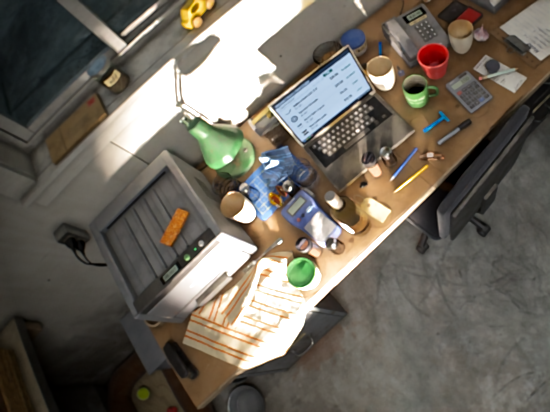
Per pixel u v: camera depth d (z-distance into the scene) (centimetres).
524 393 168.9
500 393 170.6
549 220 196.0
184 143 140.4
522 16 152.7
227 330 124.7
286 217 132.0
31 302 128.5
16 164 98.8
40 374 116.8
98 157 117.1
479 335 181.5
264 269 131.1
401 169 137.0
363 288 197.9
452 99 143.9
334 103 141.0
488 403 169.7
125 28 112.9
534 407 166.0
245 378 183.8
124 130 118.6
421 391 176.1
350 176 137.2
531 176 205.7
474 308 186.4
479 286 189.8
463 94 141.9
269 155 145.6
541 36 147.9
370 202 134.2
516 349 176.6
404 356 183.0
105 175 123.2
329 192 104.2
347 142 142.2
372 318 191.8
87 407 174.6
